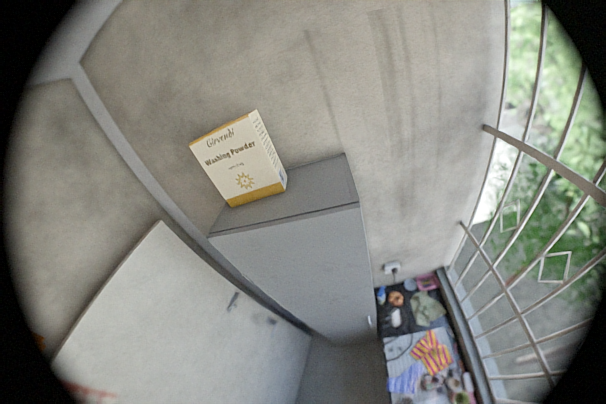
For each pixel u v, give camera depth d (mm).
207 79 455
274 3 329
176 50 389
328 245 466
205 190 737
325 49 405
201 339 662
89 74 380
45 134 305
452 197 698
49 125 316
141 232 673
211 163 462
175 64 416
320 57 420
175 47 383
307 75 454
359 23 354
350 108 509
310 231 433
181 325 595
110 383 284
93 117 486
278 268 557
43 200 301
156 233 577
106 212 528
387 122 526
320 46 401
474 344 661
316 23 362
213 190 736
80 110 428
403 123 523
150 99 479
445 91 439
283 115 532
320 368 1502
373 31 364
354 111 514
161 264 577
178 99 489
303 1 325
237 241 477
